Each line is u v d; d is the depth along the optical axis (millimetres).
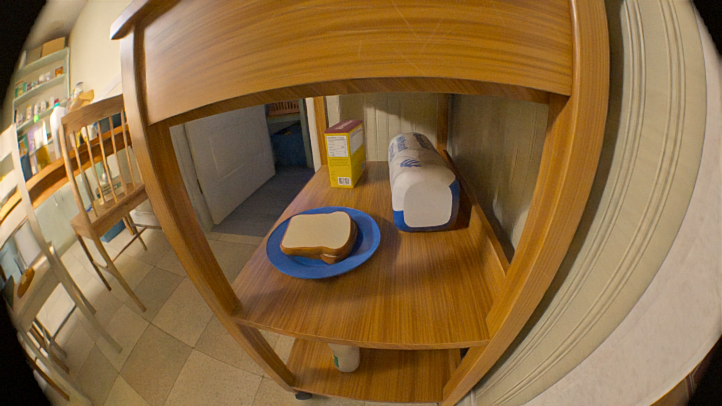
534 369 192
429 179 367
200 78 125
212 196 1200
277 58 118
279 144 2000
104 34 533
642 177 86
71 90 708
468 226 424
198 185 1122
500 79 110
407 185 374
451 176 366
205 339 601
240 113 1396
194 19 103
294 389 421
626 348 66
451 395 335
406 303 289
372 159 828
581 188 125
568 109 110
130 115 136
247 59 119
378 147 805
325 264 356
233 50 116
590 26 72
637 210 92
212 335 622
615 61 89
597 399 69
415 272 338
